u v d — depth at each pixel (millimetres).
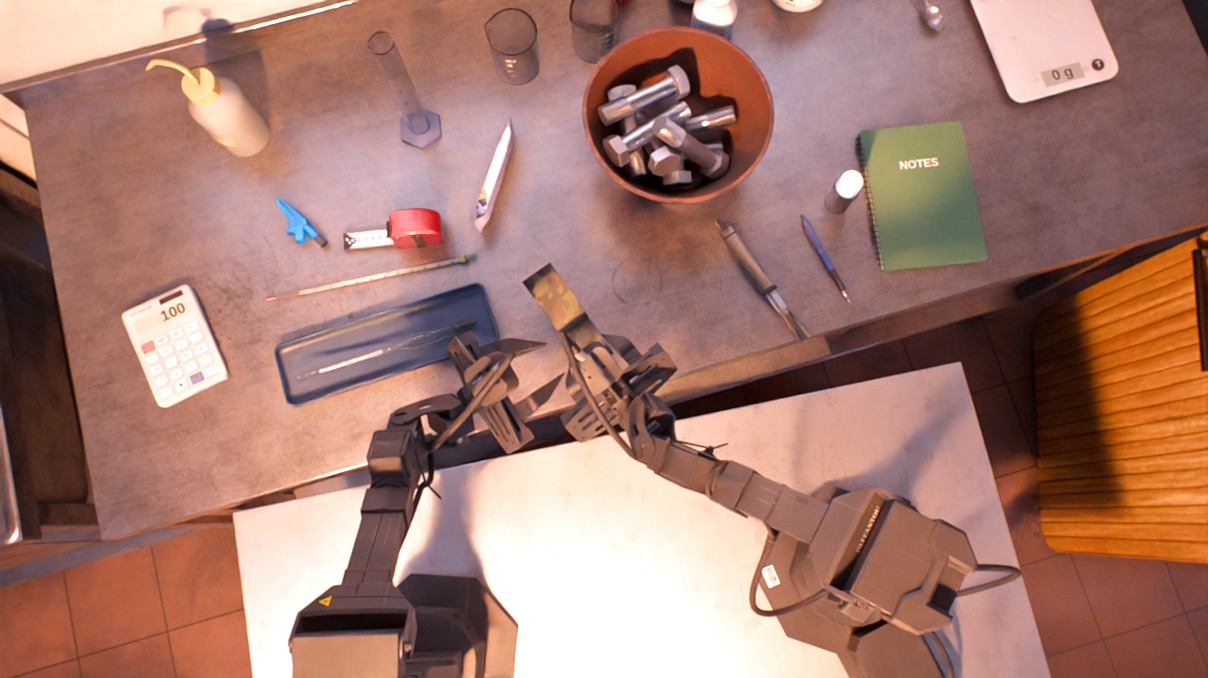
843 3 1397
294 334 1293
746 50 1381
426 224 1260
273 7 1311
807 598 1053
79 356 1285
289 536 1227
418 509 1235
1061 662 2069
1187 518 1578
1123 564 2112
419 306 1297
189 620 2077
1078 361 1972
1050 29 1371
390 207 1330
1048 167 1347
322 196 1333
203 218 1326
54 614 2079
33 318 1500
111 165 1341
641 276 1312
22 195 1510
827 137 1355
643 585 1217
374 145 1349
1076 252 1322
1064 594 2098
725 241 1312
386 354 1285
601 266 1314
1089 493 1900
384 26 1386
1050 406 2084
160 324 1276
